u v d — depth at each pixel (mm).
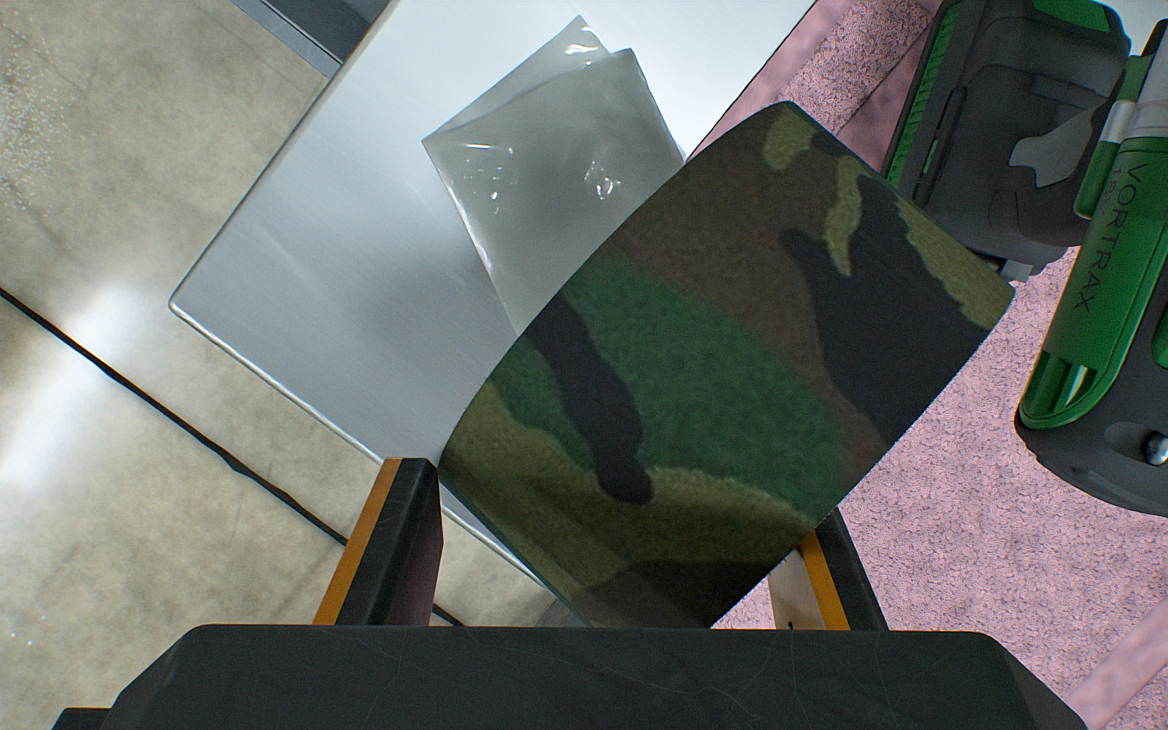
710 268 156
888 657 114
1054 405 235
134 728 108
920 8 412
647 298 155
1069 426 226
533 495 169
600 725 106
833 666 113
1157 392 214
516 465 168
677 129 426
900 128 413
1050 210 303
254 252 437
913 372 154
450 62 422
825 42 414
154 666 120
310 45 845
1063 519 451
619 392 156
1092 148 287
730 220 159
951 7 399
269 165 432
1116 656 463
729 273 156
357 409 449
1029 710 110
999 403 441
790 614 161
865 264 160
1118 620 460
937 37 406
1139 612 459
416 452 453
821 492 150
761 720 106
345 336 443
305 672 112
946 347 157
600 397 157
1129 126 237
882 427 150
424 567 168
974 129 353
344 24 1005
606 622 176
